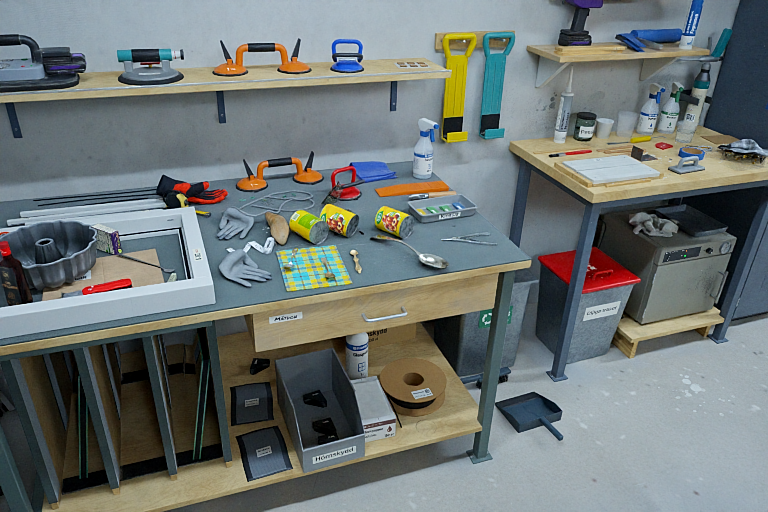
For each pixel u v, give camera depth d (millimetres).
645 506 2132
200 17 2060
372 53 2314
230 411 2234
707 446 2385
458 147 2633
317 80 2039
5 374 1592
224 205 2129
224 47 2027
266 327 1665
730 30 2714
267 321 1656
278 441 2115
